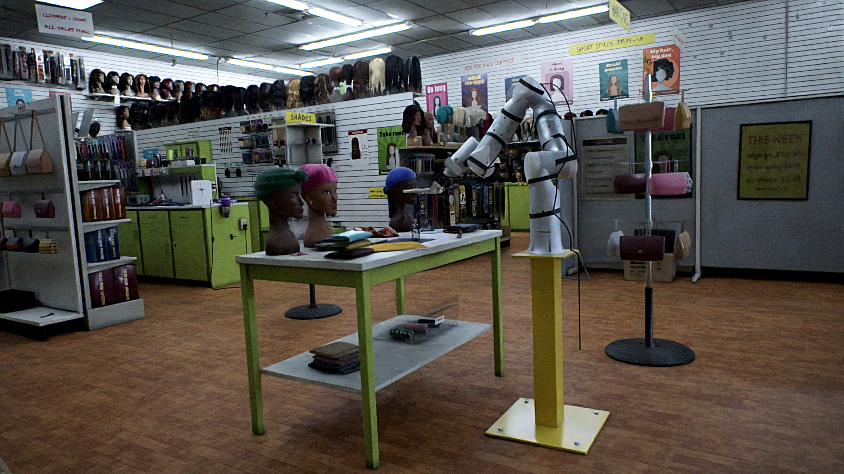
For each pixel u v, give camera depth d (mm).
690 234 5655
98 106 10626
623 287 5390
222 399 3023
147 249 6839
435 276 6435
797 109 5074
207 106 9435
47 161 4415
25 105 4706
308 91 8234
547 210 2388
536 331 2477
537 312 2465
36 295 4983
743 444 2290
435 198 7105
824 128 4985
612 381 3029
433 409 2770
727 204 5452
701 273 5768
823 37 8717
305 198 2687
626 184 3478
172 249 6606
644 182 3505
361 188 7781
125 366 3663
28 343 4335
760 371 3077
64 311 4704
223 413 2837
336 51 11478
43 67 9678
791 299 4634
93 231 4692
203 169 6787
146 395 3131
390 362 2584
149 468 2312
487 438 2441
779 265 5280
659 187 3125
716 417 2544
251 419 2749
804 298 4648
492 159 2632
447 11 9044
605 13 9551
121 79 10818
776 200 5236
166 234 6602
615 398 2804
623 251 3269
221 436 2577
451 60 12125
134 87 11005
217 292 6062
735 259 5468
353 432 2558
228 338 4222
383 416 2715
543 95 2594
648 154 3322
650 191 3170
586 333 3936
